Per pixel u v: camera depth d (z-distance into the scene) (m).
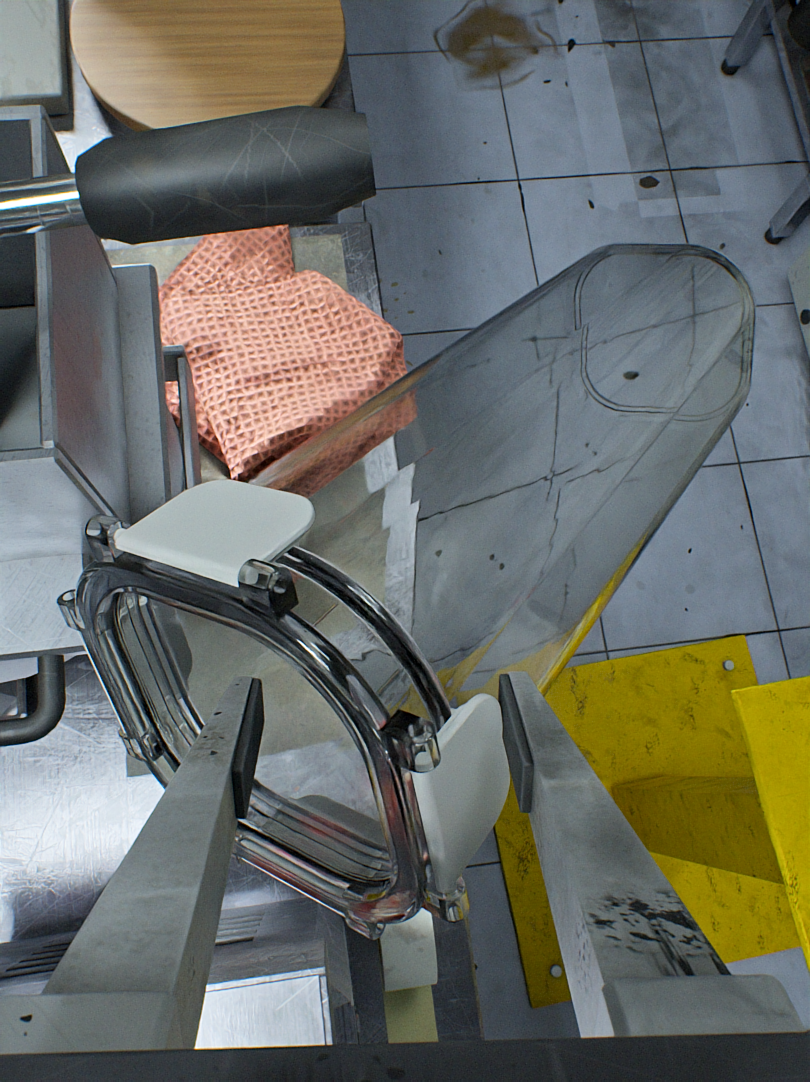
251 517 0.180
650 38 1.938
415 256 1.760
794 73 1.744
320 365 0.730
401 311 1.727
